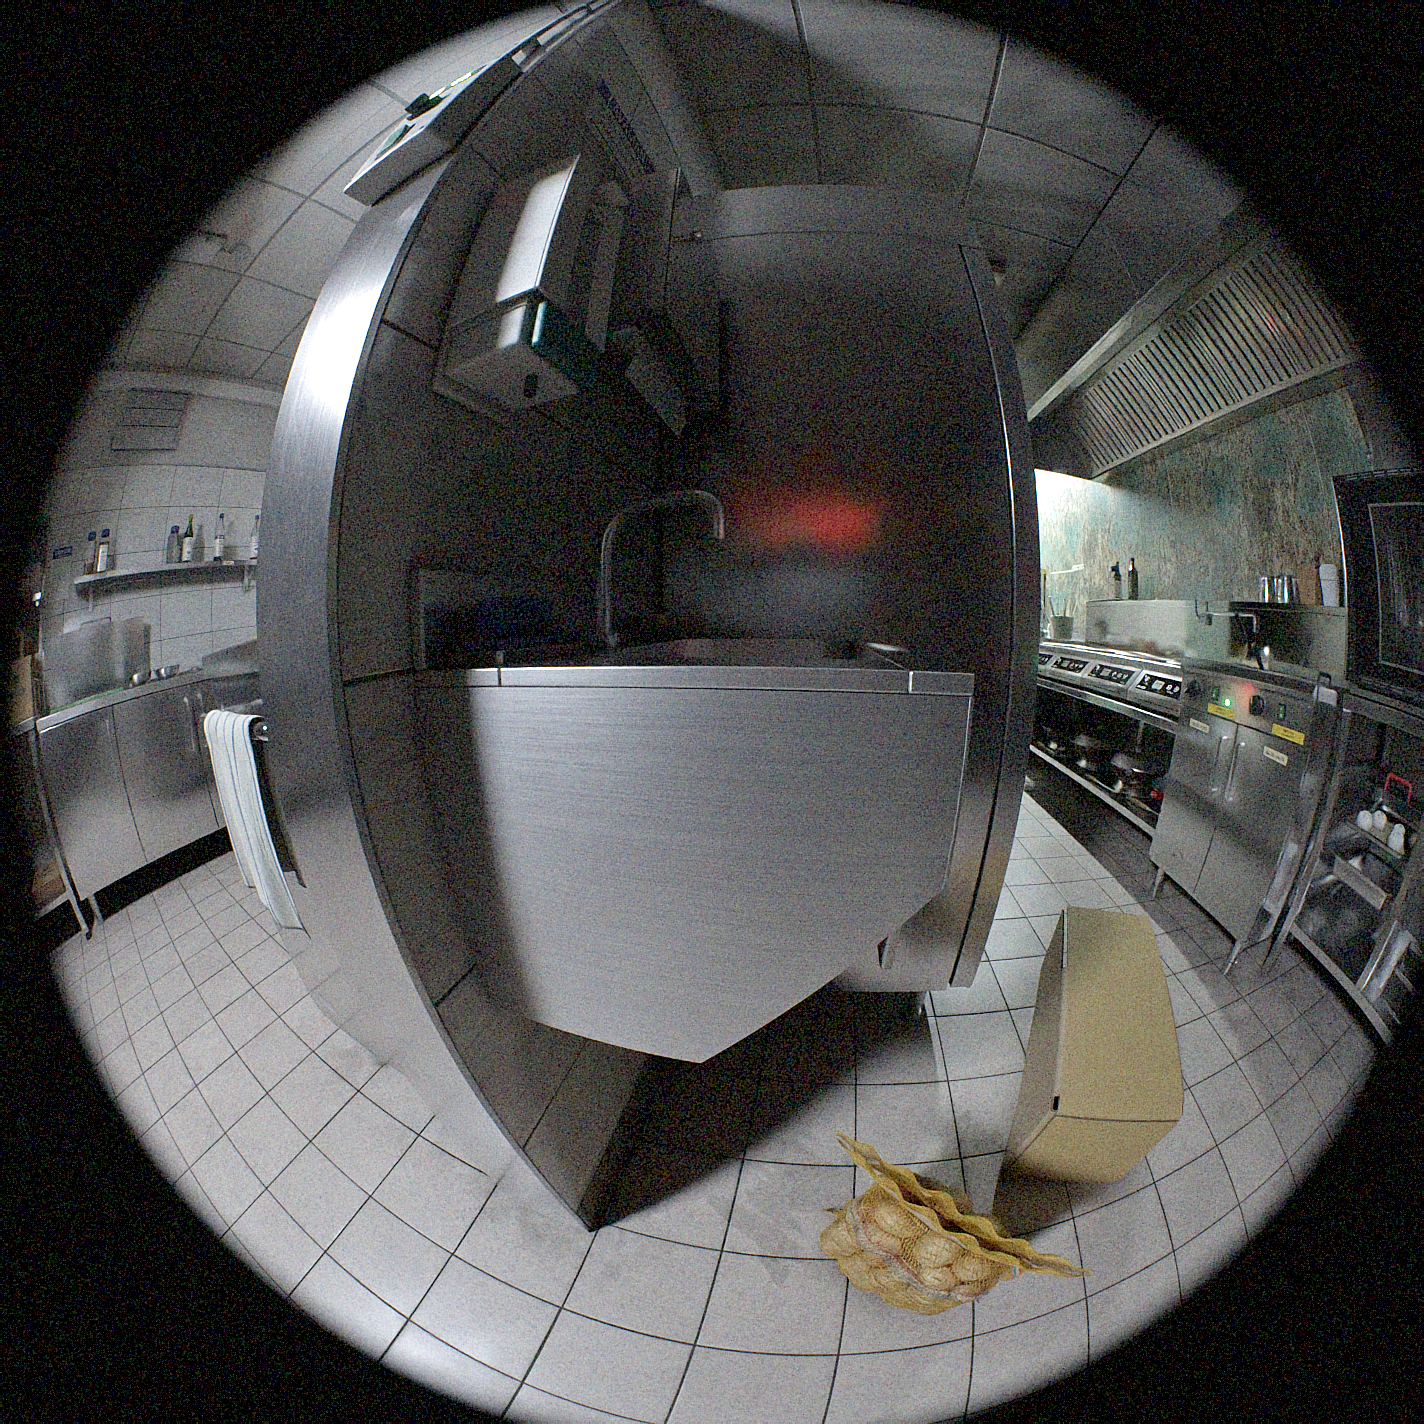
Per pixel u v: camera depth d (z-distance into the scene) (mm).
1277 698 571
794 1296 265
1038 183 539
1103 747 1939
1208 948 753
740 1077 752
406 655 259
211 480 1062
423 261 159
